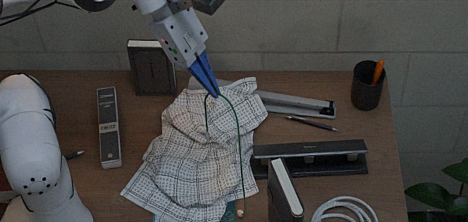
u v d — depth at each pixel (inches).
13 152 48.95
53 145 50.32
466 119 79.10
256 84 68.86
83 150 67.88
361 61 68.84
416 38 70.32
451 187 88.78
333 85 72.18
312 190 64.17
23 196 55.56
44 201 55.18
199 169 65.77
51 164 49.29
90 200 64.23
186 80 73.26
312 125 68.74
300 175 64.93
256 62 73.59
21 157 48.60
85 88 72.99
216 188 63.73
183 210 62.96
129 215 63.09
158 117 70.21
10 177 48.80
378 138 67.69
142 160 66.91
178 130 68.35
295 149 63.99
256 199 63.74
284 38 70.94
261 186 64.62
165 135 67.79
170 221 62.31
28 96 52.00
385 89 71.62
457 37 70.03
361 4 67.33
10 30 71.43
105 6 45.86
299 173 64.80
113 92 71.16
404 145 82.90
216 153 66.89
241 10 68.40
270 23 69.52
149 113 70.58
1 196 63.48
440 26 69.04
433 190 77.73
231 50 72.43
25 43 72.71
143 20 69.80
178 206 63.27
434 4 67.02
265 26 69.83
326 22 69.17
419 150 83.50
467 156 84.03
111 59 74.00
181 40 49.19
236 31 70.46
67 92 72.72
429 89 75.70
